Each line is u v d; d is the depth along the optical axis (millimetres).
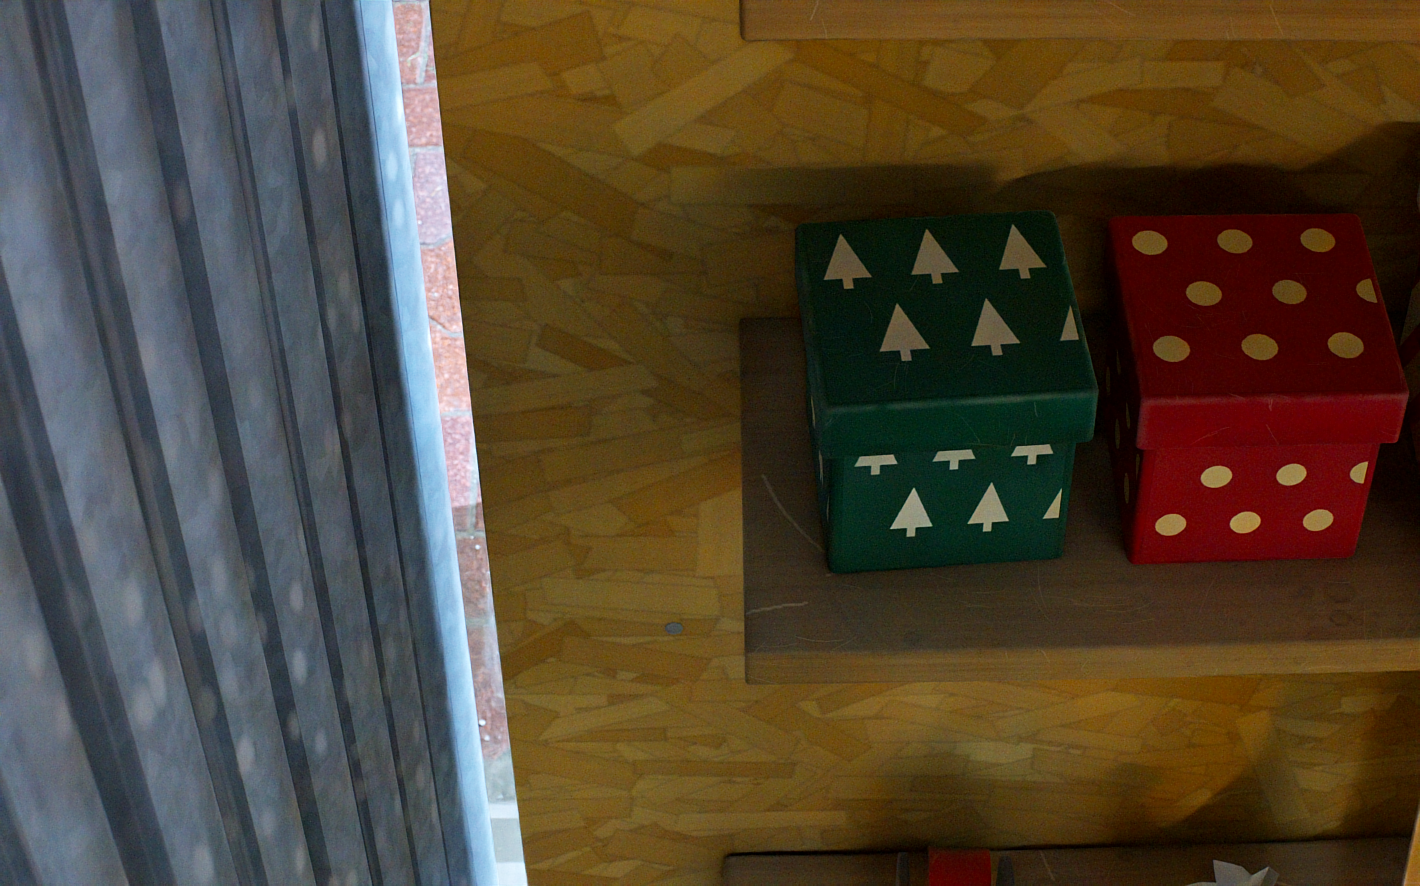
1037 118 987
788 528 980
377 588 1051
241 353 750
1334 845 1313
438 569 1275
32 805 517
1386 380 903
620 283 1045
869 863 1311
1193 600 954
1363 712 1247
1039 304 930
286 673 843
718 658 1211
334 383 963
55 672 515
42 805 520
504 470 1121
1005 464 928
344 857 928
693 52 963
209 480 684
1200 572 963
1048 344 916
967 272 942
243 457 772
